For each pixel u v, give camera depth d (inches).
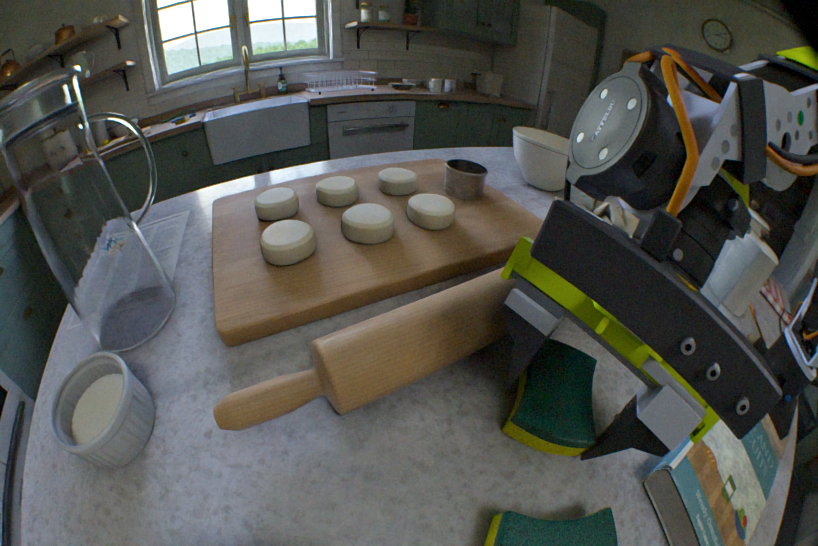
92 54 37.38
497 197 16.56
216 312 10.15
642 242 3.11
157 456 7.14
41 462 6.04
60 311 53.60
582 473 6.46
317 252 12.50
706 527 3.03
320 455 7.52
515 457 7.16
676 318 2.60
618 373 8.68
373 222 12.30
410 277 11.36
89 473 6.30
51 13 24.15
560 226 3.79
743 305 9.31
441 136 75.14
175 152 53.39
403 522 6.21
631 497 5.51
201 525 5.91
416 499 6.61
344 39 65.46
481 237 13.28
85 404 7.22
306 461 7.40
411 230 13.64
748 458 3.62
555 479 6.51
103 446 5.84
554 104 72.65
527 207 17.69
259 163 63.15
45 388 8.22
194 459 7.22
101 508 5.62
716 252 3.28
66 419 6.41
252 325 9.79
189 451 7.38
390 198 16.06
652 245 2.98
